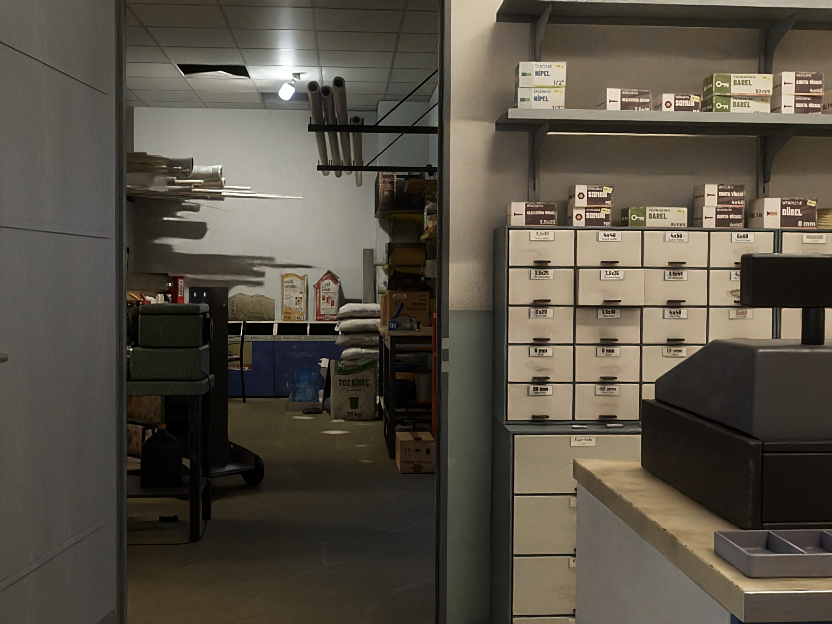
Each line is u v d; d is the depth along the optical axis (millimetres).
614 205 3037
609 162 3032
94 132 2721
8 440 2242
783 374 1079
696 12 2936
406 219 9190
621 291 2793
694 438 1226
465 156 3000
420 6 6507
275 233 10496
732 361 1139
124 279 3001
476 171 3004
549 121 2779
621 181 3037
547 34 3007
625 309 2825
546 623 2719
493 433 2991
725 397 1159
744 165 3063
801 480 1064
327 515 5074
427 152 9955
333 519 4990
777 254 1093
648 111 2768
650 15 2972
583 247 2811
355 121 6221
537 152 2940
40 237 2395
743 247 2844
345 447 7143
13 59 2250
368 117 10529
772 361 1078
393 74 8655
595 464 1472
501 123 2977
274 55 7956
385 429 7293
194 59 8118
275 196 9691
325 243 10537
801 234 2855
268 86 9229
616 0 2752
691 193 3053
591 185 3030
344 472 6213
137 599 3725
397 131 6053
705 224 2906
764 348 1080
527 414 2815
